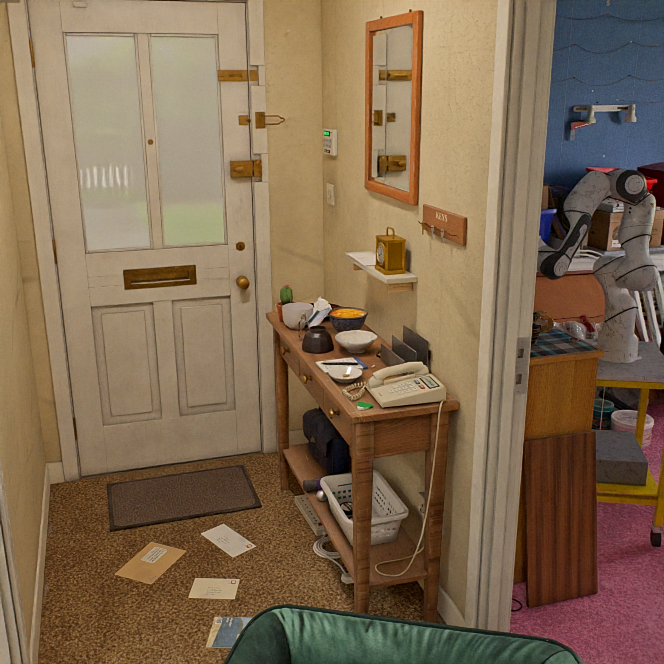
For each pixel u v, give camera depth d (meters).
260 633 2.152
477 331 2.169
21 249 3.168
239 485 3.437
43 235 3.165
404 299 2.666
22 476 2.554
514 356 2.089
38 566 2.711
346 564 2.545
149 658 2.413
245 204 3.393
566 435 2.596
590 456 2.630
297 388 3.716
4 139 3.034
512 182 1.952
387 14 2.571
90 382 3.414
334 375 2.483
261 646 2.107
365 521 2.346
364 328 3.000
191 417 3.602
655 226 4.946
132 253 3.309
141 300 3.378
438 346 2.432
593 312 4.518
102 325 3.366
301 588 2.744
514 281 2.022
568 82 5.107
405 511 2.625
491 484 2.204
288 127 3.349
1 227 2.655
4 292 2.559
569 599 2.679
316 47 3.288
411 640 2.129
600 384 2.814
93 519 3.191
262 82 3.250
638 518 3.173
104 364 3.424
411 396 2.261
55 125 3.078
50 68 3.015
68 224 3.199
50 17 2.965
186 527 3.129
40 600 2.640
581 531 2.654
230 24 3.164
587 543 2.666
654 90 5.316
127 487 3.427
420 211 2.466
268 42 3.224
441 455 2.356
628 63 5.198
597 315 4.512
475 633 2.154
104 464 3.541
